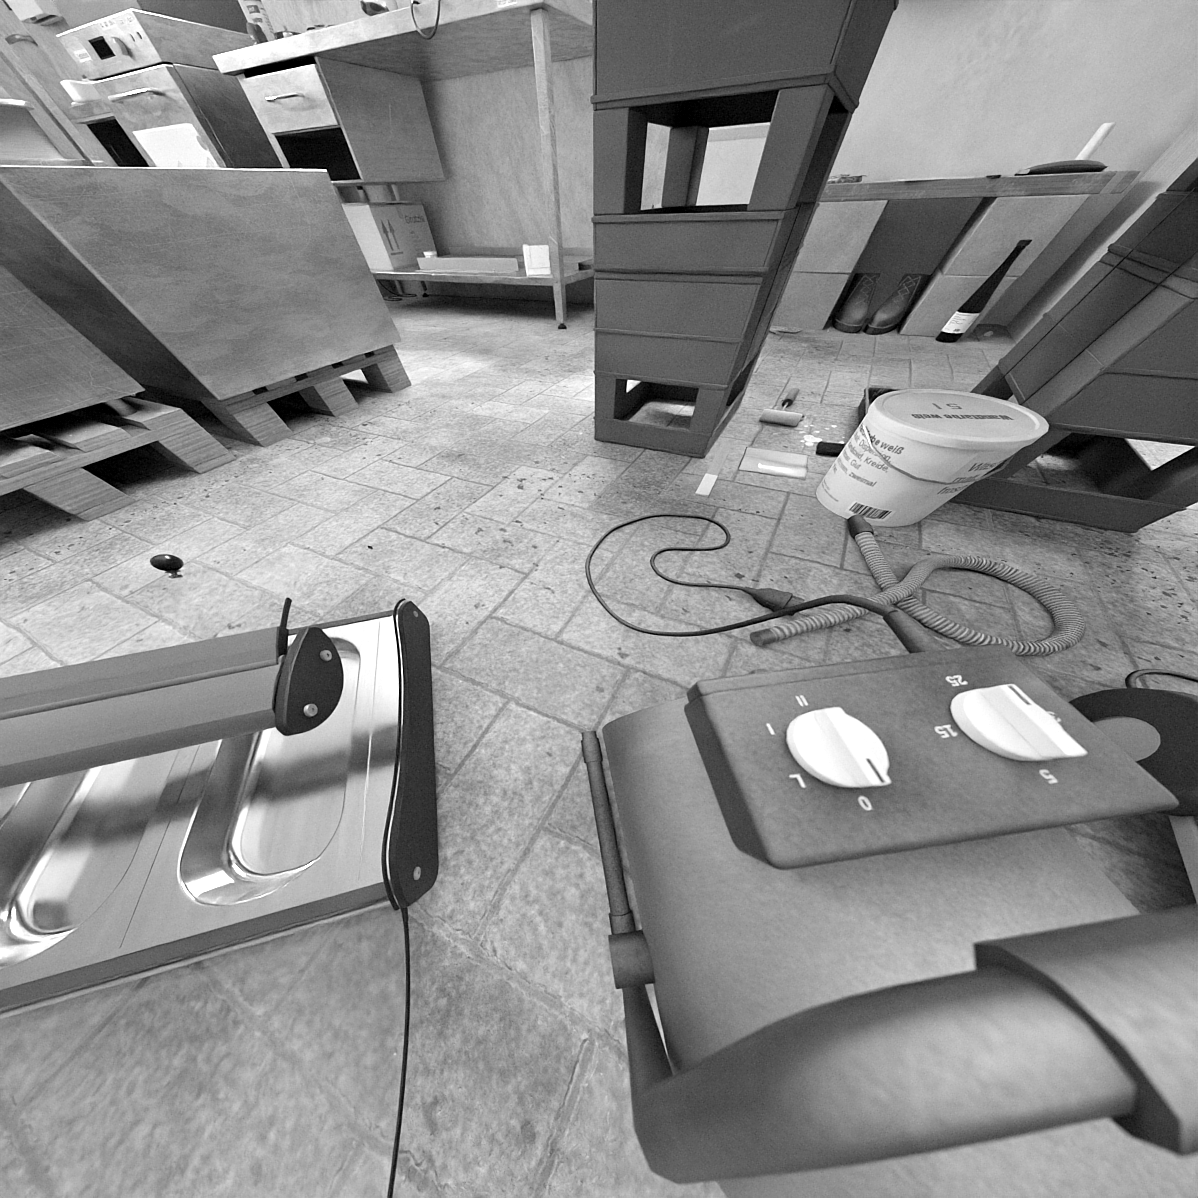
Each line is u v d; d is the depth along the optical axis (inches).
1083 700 14.47
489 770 15.31
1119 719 13.15
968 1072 2.15
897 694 5.51
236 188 26.71
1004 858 4.78
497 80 57.14
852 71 17.18
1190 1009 2.19
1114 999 2.26
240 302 29.49
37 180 20.42
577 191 64.37
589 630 20.04
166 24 51.52
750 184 55.83
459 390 45.63
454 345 59.64
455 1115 9.58
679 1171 3.47
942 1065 2.19
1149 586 20.94
